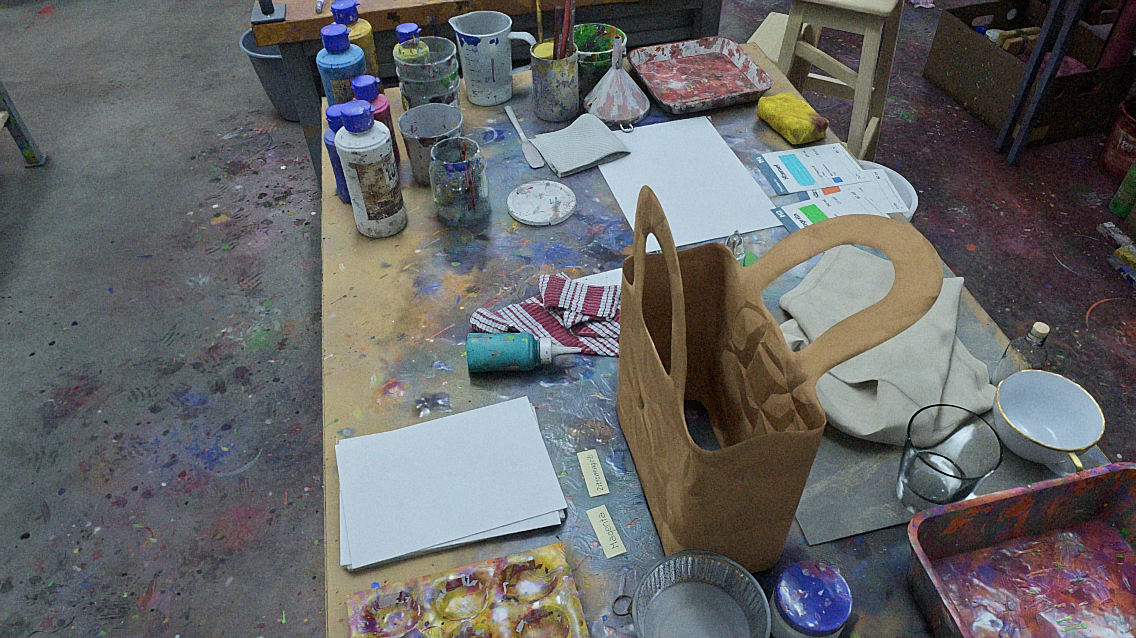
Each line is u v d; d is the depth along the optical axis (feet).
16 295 6.934
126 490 5.473
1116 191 7.721
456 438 2.714
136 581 4.986
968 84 8.680
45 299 6.888
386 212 3.460
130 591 4.938
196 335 6.537
